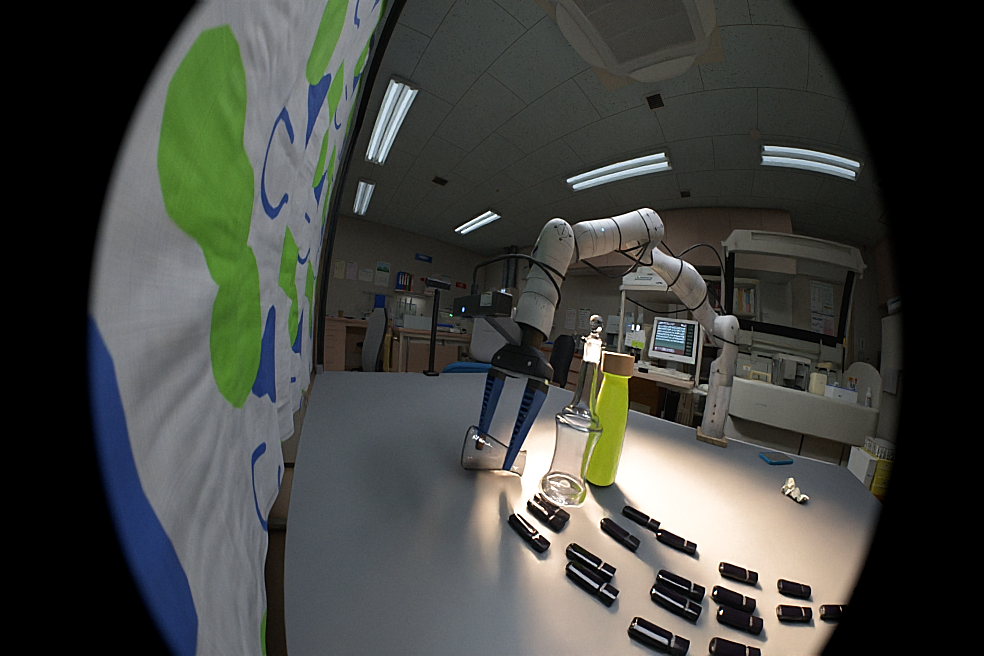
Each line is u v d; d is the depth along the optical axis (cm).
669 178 172.3
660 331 151.6
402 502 27.2
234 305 10.7
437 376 105.0
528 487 35.3
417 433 48.2
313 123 20.1
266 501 15.7
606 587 16.2
